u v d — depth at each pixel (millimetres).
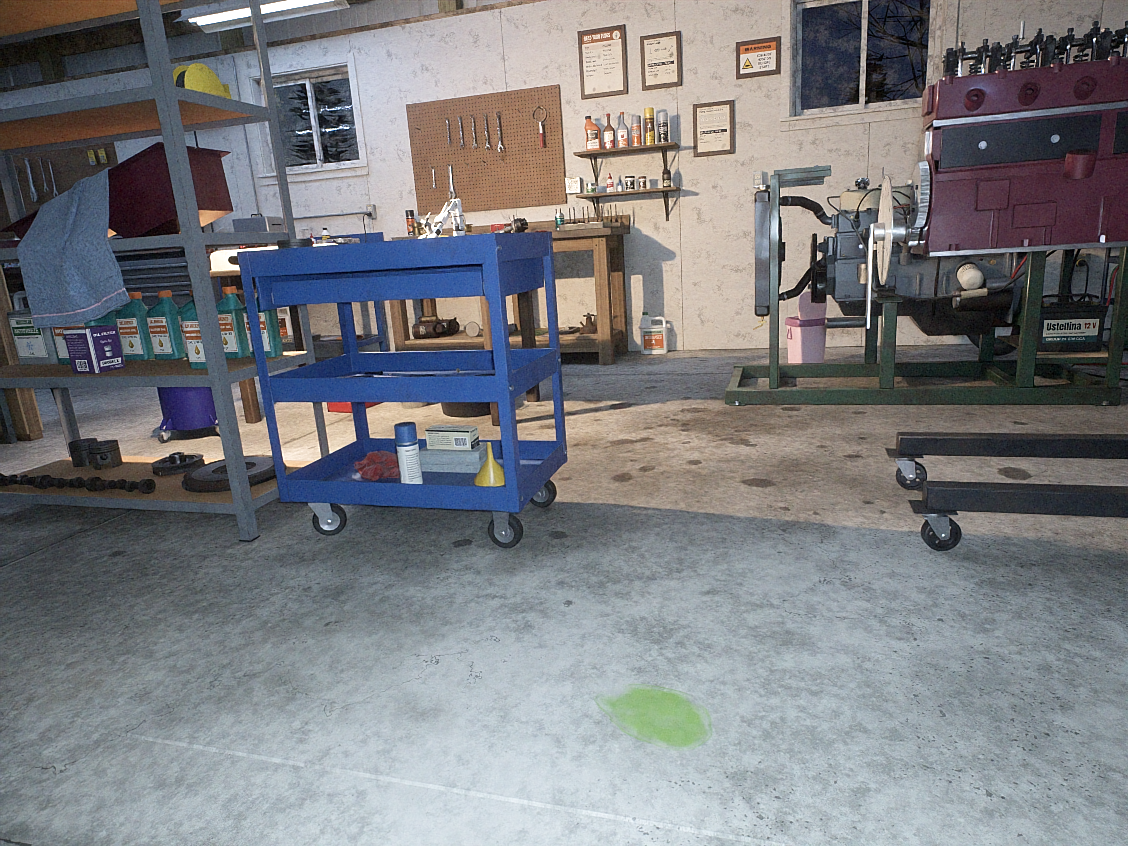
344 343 2428
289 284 1972
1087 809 1016
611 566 1868
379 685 1420
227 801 1140
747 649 1458
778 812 1046
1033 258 3014
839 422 3079
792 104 4730
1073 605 1540
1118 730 1164
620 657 1460
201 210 2186
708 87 4767
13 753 1290
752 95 4706
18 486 2518
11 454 3490
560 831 1039
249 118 2310
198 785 1179
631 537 2041
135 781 1198
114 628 1718
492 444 2392
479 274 1811
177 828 1092
